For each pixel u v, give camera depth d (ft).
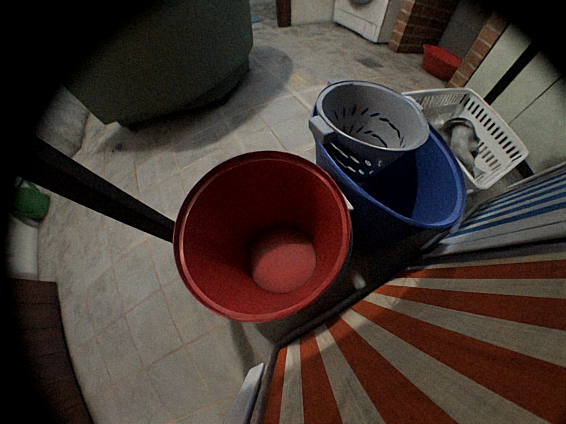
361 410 0.397
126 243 1.525
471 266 0.729
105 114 1.321
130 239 1.537
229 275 1.128
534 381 0.187
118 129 1.890
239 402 0.623
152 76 1.034
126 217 0.559
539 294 0.323
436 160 1.009
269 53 2.380
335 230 0.937
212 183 0.848
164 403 1.230
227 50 1.333
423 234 1.707
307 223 1.400
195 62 1.166
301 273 1.539
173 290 1.467
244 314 0.715
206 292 0.751
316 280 1.012
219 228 1.079
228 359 1.379
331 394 0.520
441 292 0.717
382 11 1.986
